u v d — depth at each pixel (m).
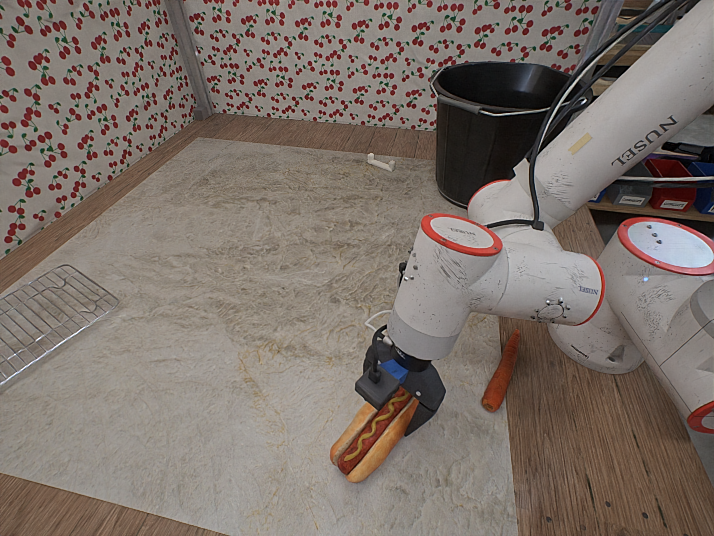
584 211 0.880
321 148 1.136
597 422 0.510
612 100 0.335
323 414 0.516
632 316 0.455
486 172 0.778
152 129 1.117
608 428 0.504
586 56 0.963
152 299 0.677
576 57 1.001
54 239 0.812
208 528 0.421
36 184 0.811
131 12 0.988
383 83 1.155
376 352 0.351
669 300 0.421
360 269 0.733
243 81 1.250
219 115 1.335
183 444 0.488
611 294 0.493
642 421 0.511
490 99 0.919
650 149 0.339
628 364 0.548
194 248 0.783
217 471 0.464
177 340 0.610
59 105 0.836
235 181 0.987
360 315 0.647
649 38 1.323
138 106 1.053
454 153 0.793
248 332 0.621
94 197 0.936
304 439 0.492
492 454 0.477
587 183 0.362
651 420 0.512
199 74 1.238
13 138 0.755
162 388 0.547
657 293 0.434
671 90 0.306
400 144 1.154
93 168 0.941
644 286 0.449
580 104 0.670
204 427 0.504
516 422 0.510
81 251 0.778
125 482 0.456
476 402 0.528
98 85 0.923
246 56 1.189
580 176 0.360
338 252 0.772
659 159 1.828
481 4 0.965
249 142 1.164
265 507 0.435
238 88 1.271
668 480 0.458
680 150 1.944
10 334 0.622
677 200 1.682
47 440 0.494
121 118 1.003
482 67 0.877
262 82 1.238
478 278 0.323
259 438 0.493
